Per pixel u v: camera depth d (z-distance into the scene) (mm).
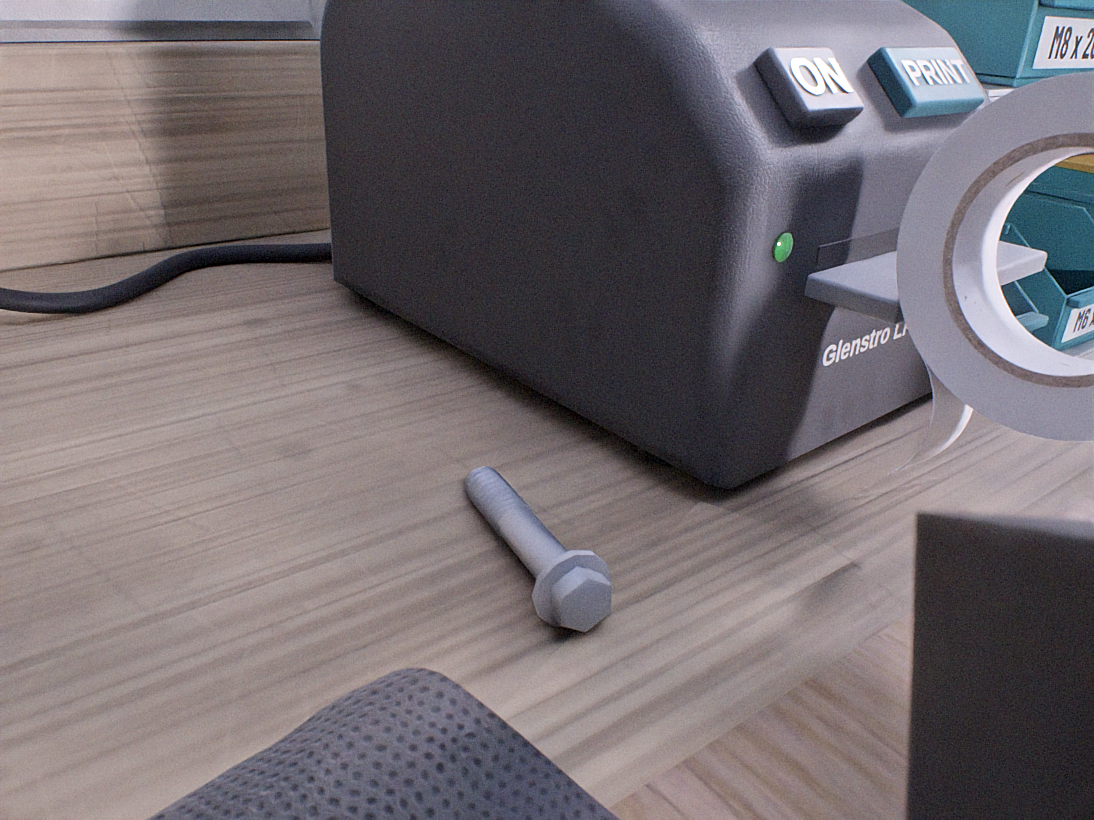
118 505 188
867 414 230
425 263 258
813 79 177
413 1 229
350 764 108
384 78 249
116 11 335
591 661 151
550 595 153
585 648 154
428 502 194
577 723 138
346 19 257
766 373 189
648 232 186
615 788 127
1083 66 420
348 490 198
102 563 169
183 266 330
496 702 141
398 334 285
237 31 367
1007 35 382
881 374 226
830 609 166
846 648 156
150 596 161
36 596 159
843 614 165
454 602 164
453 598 165
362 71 258
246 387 244
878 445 229
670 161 176
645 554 180
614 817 112
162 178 347
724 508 197
